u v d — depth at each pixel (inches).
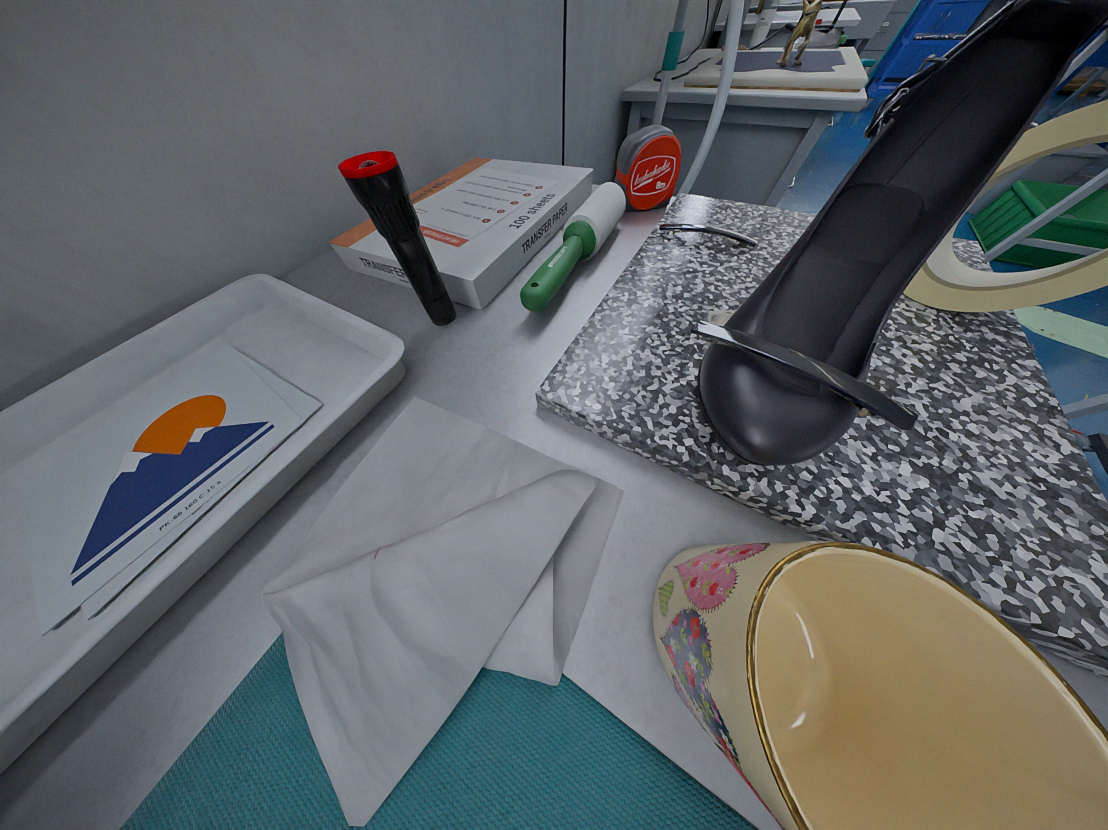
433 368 8.70
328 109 11.73
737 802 3.75
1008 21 3.90
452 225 11.28
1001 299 6.63
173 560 4.91
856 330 5.61
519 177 13.85
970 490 5.05
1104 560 4.33
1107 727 3.85
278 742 4.33
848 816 2.76
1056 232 51.84
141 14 7.48
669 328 7.93
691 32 43.82
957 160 5.30
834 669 4.02
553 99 23.43
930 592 2.72
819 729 3.75
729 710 2.52
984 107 4.81
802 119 27.40
